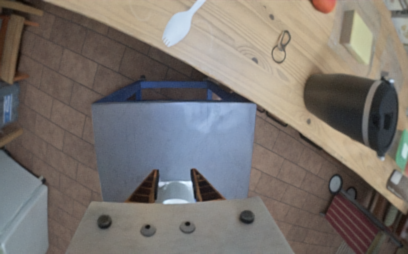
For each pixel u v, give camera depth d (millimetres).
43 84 1069
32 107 1086
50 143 1167
